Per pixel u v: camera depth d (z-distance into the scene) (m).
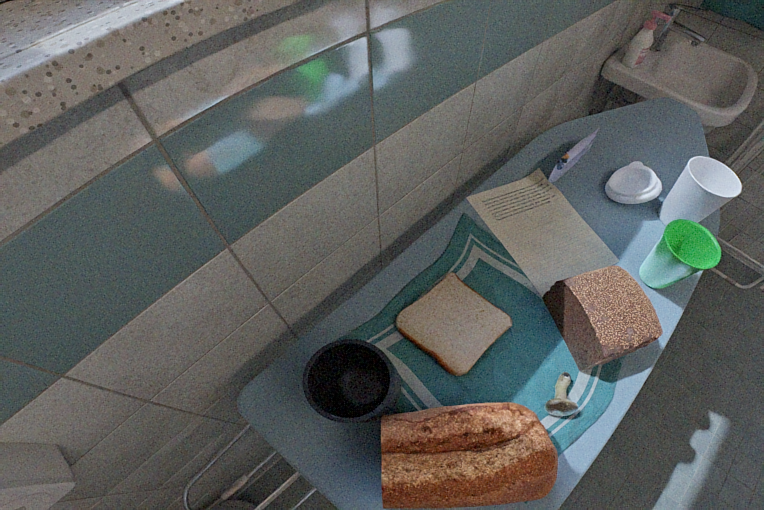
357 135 0.408
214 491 0.884
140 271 0.302
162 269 0.320
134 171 0.243
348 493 0.397
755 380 1.247
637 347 0.428
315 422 0.442
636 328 0.417
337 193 0.454
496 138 0.728
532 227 0.594
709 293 1.462
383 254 0.685
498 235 0.586
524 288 0.536
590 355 0.438
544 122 0.905
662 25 0.938
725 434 1.148
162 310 0.352
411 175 0.565
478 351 0.473
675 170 0.669
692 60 1.111
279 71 0.281
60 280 0.245
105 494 0.476
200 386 0.499
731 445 1.126
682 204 0.540
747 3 0.897
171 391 0.450
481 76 0.520
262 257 0.424
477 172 0.773
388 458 0.348
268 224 0.395
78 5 0.181
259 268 0.433
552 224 0.596
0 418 0.266
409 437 0.349
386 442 0.348
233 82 0.257
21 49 0.153
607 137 0.716
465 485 0.321
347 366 0.465
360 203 0.509
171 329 0.379
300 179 0.387
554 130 0.724
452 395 0.458
